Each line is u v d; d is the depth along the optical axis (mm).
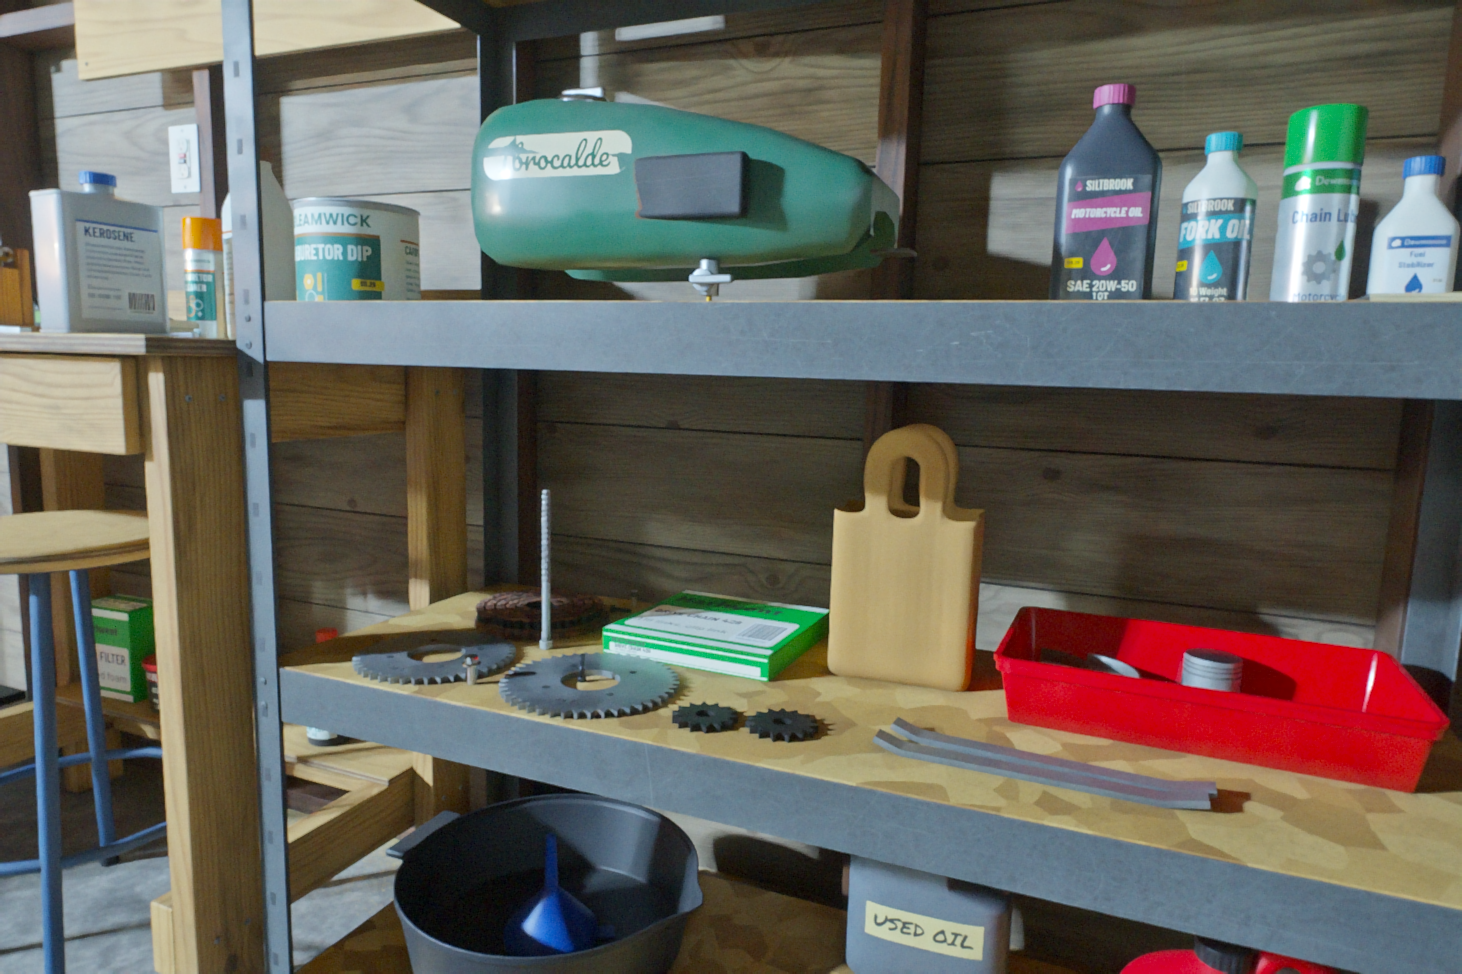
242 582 1054
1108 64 1120
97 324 1008
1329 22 1030
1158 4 1092
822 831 780
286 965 1056
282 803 1029
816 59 1255
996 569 1242
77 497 1694
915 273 1237
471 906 1243
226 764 1053
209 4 1521
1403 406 1043
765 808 798
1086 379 658
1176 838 690
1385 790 781
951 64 1189
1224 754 830
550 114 922
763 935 1203
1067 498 1196
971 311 683
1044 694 884
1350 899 632
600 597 1346
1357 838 698
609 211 893
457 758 925
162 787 1771
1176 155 1103
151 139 1760
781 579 1364
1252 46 1061
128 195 1802
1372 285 854
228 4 922
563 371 1467
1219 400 1116
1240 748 822
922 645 996
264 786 1036
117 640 1612
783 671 1043
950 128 1198
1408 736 762
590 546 1486
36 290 1897
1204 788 751
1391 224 838
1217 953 853
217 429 1009
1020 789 764
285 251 1109
